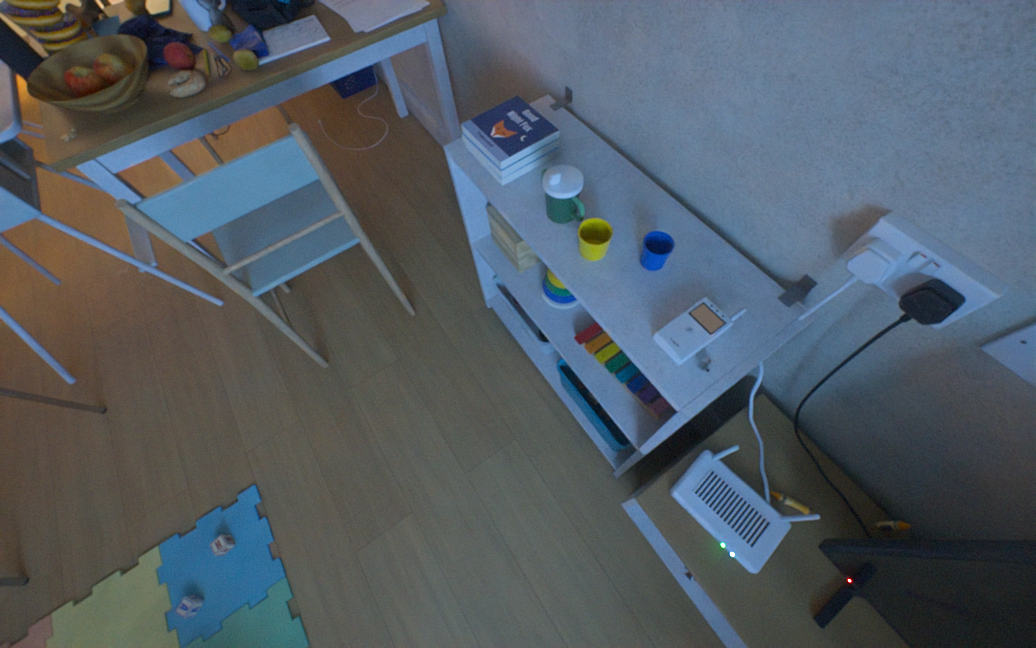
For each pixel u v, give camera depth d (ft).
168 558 4.027
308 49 3.815
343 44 3.823
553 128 2.818
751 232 2.450
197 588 3.893
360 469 4.354
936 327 1.774
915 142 1.572
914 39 1.424
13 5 3.256
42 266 5.455
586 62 2.864
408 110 7.155
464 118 5.354
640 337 2.263
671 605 3.656
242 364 5.014
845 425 2.638
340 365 4.936
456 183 3.354
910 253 1.706
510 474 4.248
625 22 2.407
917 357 2.009
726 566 2.538
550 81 3.338
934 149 1.536
